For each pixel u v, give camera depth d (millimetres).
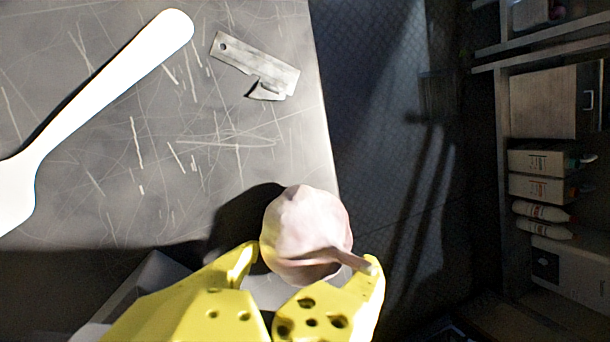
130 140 128
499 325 1487
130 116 127
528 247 1559
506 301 1561
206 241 147
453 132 1477
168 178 136
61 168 120
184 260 144
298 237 123
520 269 1556
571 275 1380
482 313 1584
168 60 130
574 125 1130
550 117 1203
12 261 117
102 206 127
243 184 150
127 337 64
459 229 1587
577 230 1487
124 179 129
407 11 1275
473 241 1646
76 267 126
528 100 1268
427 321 1579
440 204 1505
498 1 1485
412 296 1510
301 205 129
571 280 1385
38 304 122
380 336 1457
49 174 118
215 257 149
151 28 123
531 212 1364
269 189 156
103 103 117
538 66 1400
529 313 1446
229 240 151
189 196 141
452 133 1475
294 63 153
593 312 1459
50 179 119
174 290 88
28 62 111
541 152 1238
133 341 62
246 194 152
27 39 111
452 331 1625
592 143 1471
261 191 155
